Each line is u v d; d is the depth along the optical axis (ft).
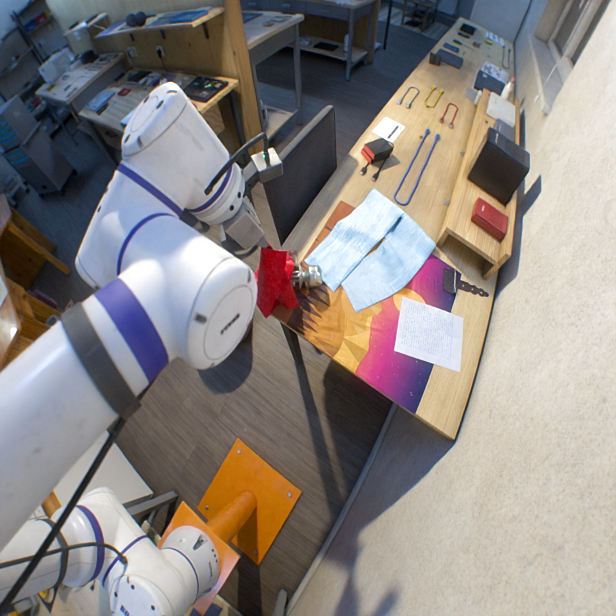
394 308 2.256
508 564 0.768
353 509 3.490
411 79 3.794
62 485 2.181
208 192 0.986
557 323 1.207
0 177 7.620
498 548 0.879
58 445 0.368
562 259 1.338
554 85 2.370
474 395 1.932
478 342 2.127
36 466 0.320
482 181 2.338
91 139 8.226
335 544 3.274
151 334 0.574
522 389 1.329
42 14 5.613
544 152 2.042
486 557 0.914
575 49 2.145
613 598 0.295
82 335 0.442
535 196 2.041
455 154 3.027
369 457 4.123
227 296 0.666
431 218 2.614
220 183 1.016
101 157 7.571
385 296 2.288
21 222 4.713
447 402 1.959
